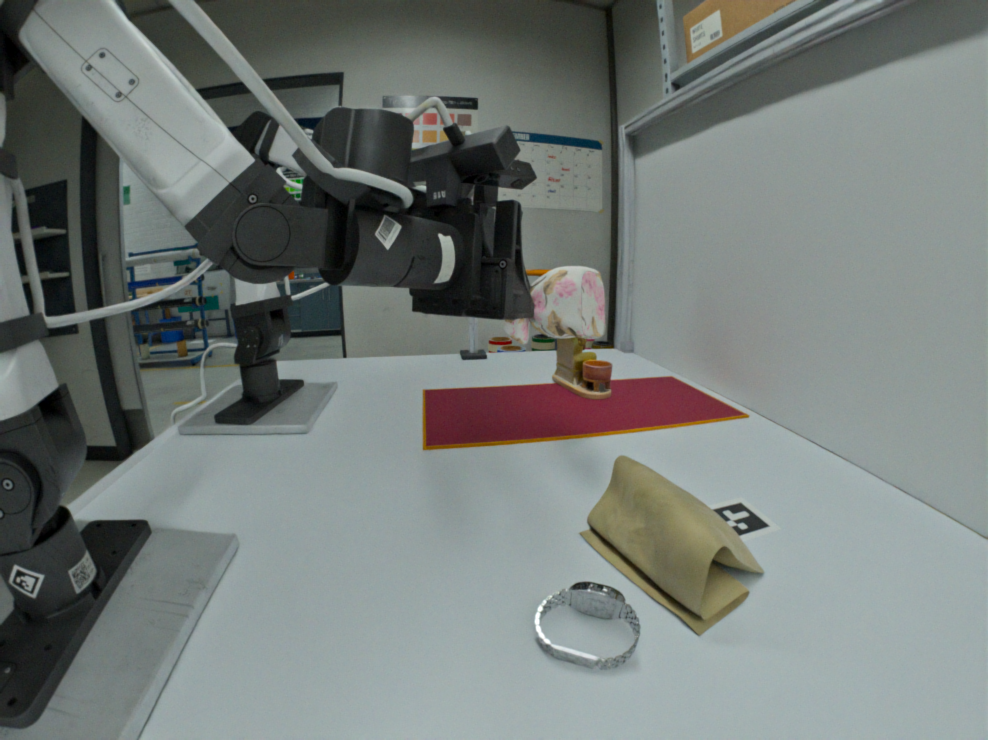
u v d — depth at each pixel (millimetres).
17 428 130
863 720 124
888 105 297
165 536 265
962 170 234
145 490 346
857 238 384
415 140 1882
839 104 363
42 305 168
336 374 825
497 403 651
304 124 5733
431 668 200
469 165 308
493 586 272
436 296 345
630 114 1892
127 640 161
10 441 128
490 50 1830
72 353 1687
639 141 899
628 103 1891
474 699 180
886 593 204
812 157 430
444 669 200
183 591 214
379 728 158
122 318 1844
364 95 1769
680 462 451
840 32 320
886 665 150
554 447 503
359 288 2013
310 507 360
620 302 1029
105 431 1838
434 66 1799
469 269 321
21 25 90
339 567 283
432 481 421
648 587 261
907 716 115
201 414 540
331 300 5899
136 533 248
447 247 305
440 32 1752
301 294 614
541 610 228
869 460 378
